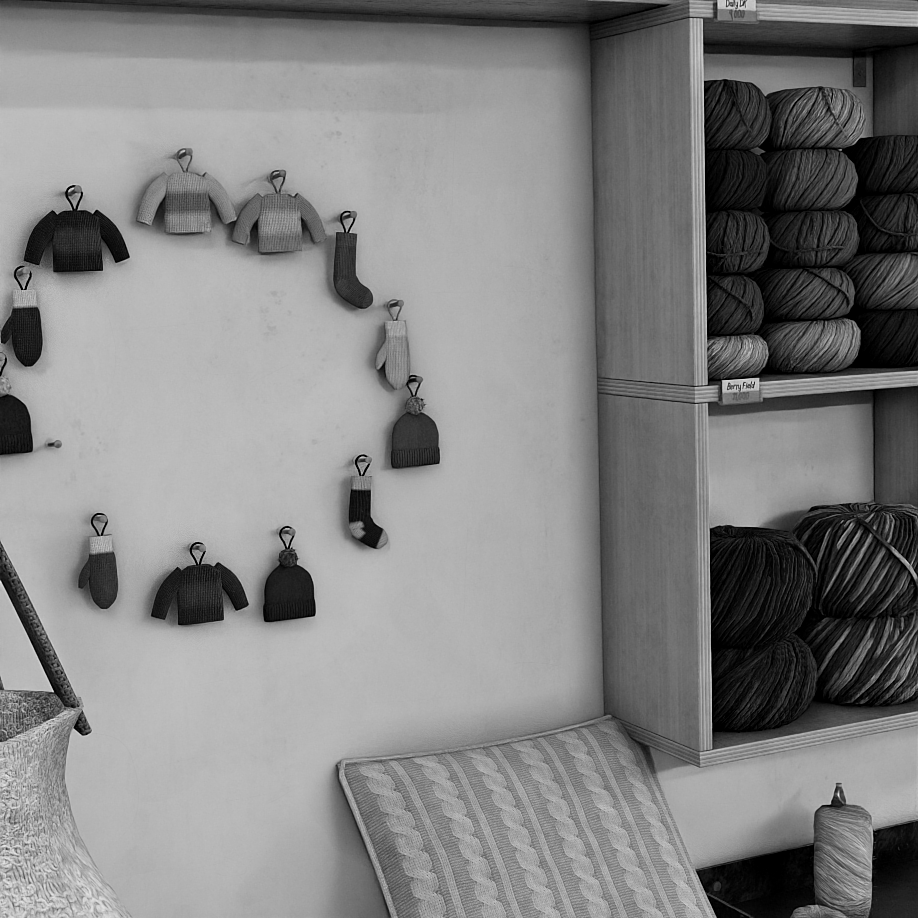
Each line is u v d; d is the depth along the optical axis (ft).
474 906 5.948
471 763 6.329
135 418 5.850
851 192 6.491
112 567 5.782
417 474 6.359
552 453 6.616
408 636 6.400
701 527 6.166
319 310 6.124
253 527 6.080
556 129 6.501
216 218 5.920
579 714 6.776
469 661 6.528
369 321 6.216
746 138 6.234
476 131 6.347
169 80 5.802
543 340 6.554
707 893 6.800
